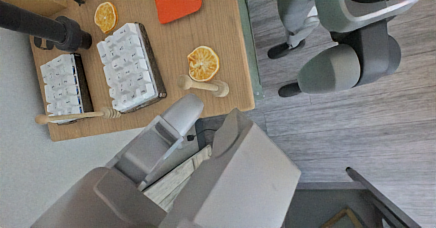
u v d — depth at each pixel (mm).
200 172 60
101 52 265
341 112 910
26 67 371
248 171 51
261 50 1015
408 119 821
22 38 372
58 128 361
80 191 60
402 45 804
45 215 53
